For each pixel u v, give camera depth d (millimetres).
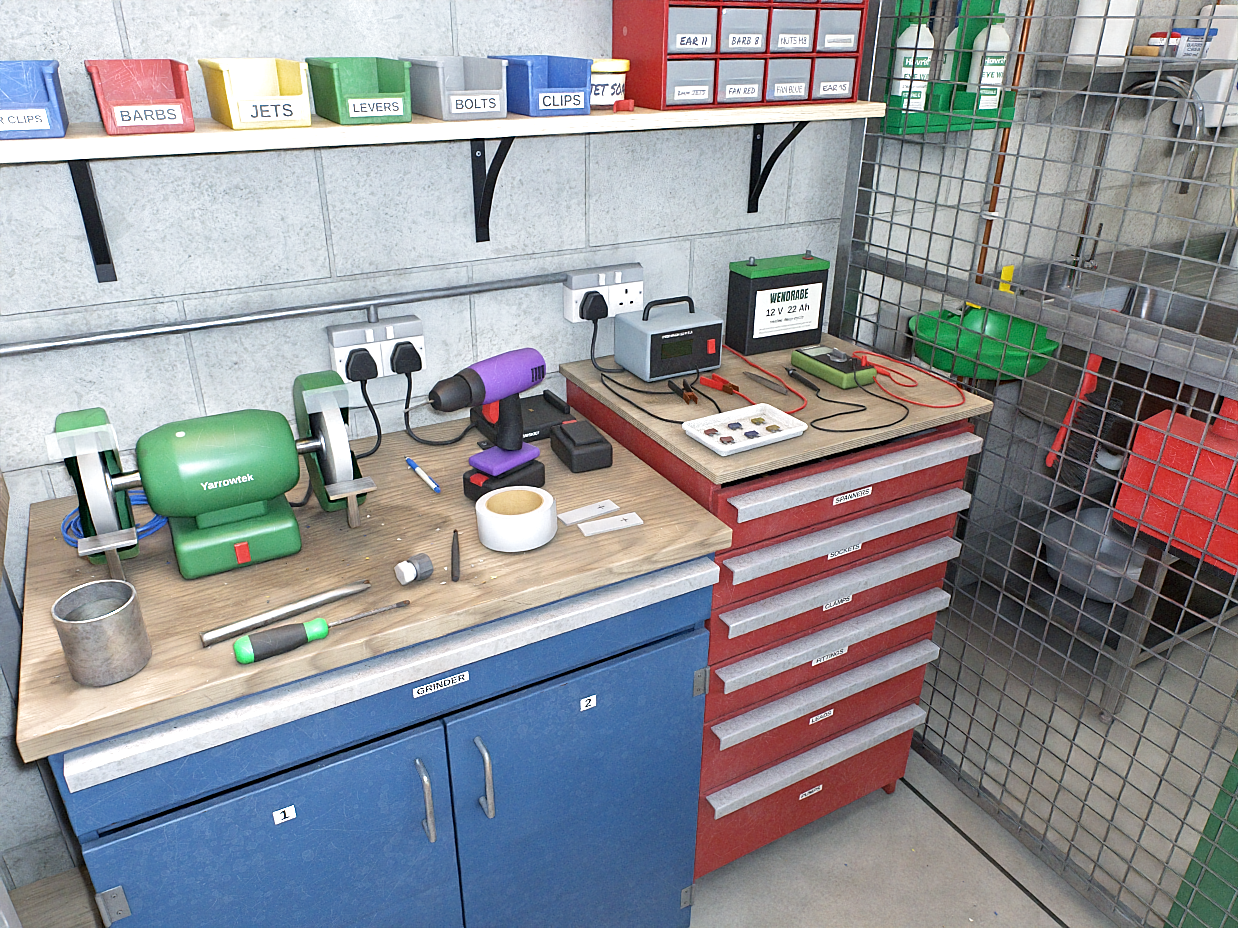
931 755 1926
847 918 1668
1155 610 2212
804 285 1710
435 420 1596
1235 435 1346
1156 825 1868
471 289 1509
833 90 1529
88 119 1178
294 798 1098
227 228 1310
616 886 1489
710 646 1430
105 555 1066
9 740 1445
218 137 1081
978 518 2555
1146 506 1381
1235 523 1343
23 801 1497
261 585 1134
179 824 1033
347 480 1192
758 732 1529
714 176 1682
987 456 2458
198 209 1282
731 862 1777
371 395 1519
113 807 984
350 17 1281
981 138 1979
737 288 1696
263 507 1178
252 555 1164
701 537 1249
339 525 1271
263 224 1331
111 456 1188
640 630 1280
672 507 1326
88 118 1177
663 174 1627
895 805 1910
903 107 1748
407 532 1255
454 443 1519
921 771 1997
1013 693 2232
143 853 1025
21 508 1321
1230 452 1322
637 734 1365
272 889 1137
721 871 1758
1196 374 1309
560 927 1458
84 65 1154
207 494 1114
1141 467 1450
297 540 1188
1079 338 1459
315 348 1441
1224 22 2121
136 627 969
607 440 1439
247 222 1320
